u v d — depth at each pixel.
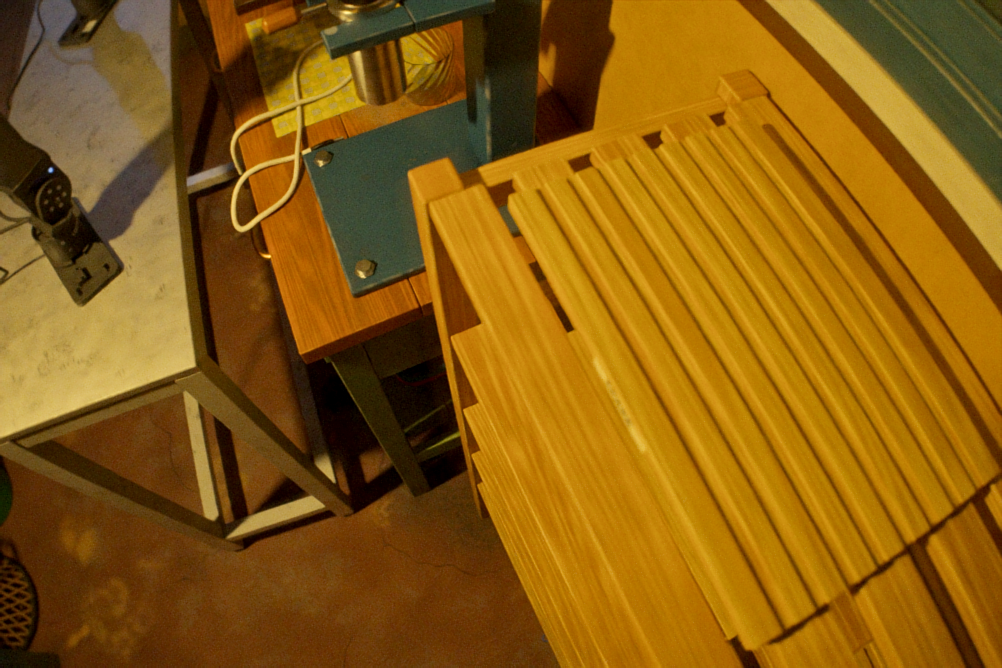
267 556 1.411
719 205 0.408
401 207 0.783
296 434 1.544
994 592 0.311
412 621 1.360
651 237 0.399
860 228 0.421
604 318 0.370
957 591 0.317
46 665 1.198
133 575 1.370
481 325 0.606
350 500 1.452
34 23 0.987
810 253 0.393
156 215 0.771
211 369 0.734
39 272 0.733
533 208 0.403
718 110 0.486
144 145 0.827
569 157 0.460
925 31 0.330
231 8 0.994
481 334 0.602
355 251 0.754
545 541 0.524
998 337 0.355
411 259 0.750
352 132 0.856
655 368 0.357
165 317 0.706
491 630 1.356
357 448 1.532
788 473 0.334
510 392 0.578
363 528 1.449
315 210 0.797
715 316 0.372
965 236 0.356
